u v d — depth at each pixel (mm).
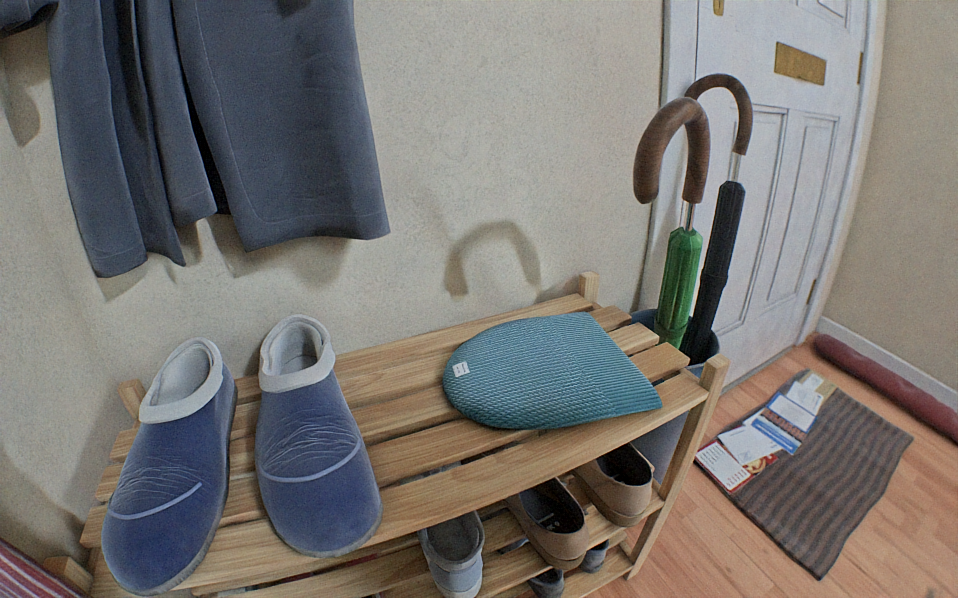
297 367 472
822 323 1322
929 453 741
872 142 1009
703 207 737
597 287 640
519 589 604
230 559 256
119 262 331
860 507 668
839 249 1182
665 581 643
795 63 695
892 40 832
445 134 483
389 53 416
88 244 306
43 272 303
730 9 574
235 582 410
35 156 284
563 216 606
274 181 360
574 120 546
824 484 757
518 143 527
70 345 333
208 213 318
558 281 654
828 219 1043
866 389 1023
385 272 525
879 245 1065
